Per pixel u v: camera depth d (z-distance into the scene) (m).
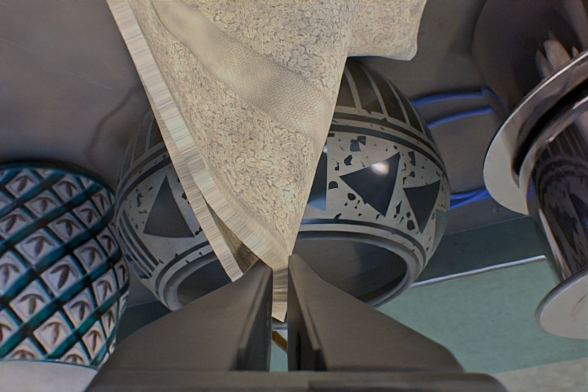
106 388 0.075
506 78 0.310
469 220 0.610
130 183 0.291
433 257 0.622
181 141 0.133
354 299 0.116
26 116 0.387
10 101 0.373
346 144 0.265
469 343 0.590
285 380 0.078
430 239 0.311
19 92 0.367
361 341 0.093
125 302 0.438
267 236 0.144
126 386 0.075
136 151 0.296
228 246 0.161
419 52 0.378
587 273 0.236
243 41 0.175
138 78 0.368
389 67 0.387
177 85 0.153
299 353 0.112
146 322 0.687
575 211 0.261
